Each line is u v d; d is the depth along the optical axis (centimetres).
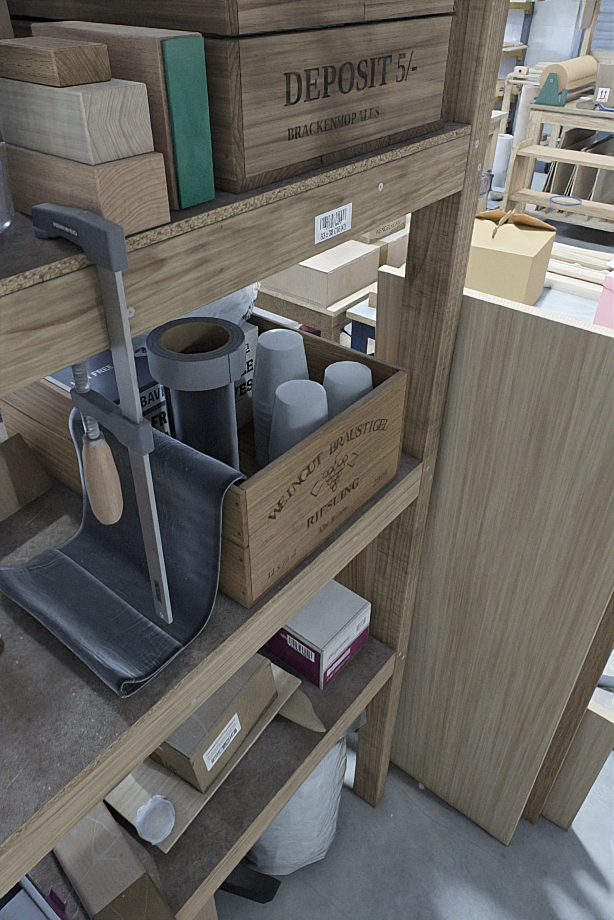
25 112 42.8
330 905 151.7
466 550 115.7
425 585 128.4
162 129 45.4
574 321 82.5
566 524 98.7
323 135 57.1
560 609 108.6
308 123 55.0
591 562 99.4
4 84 42.8
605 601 101.6
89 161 41.0
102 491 56.8
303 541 83.0
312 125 55.5
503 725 136.2
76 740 65.7
